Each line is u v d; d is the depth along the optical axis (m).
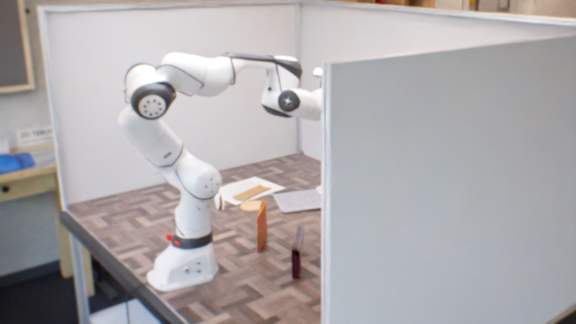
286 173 2.971
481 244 1.457
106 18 2.500
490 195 1.437
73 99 2.486
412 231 1.279
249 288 1.913
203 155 2.930
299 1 3.046
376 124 1.142
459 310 1.458
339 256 1.155
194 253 1.940
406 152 1.213
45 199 3.448
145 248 2.175
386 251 1.240
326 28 2.952
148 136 1.753
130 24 2.569
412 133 1.212
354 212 1.155
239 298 1.855
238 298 1.855
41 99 3.320
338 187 1.114
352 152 1.118
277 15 3.025
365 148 1.137
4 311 3.159
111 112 2.598
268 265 2.060
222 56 1.794
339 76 1.058
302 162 3.139
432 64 1.206
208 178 1.834
